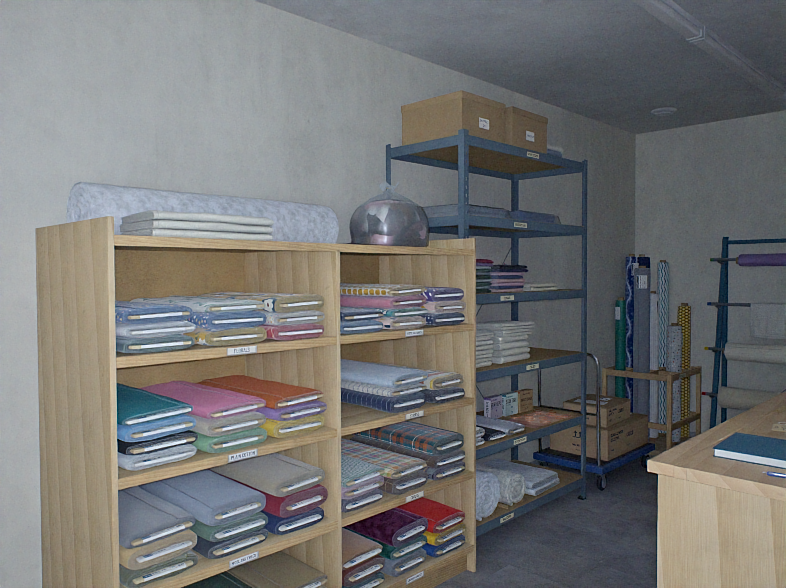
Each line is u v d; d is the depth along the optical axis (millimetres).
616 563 3032
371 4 2847
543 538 3322
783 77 3937
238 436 2082
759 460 1590
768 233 4833
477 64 3669
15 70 2145
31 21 2176
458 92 3089
